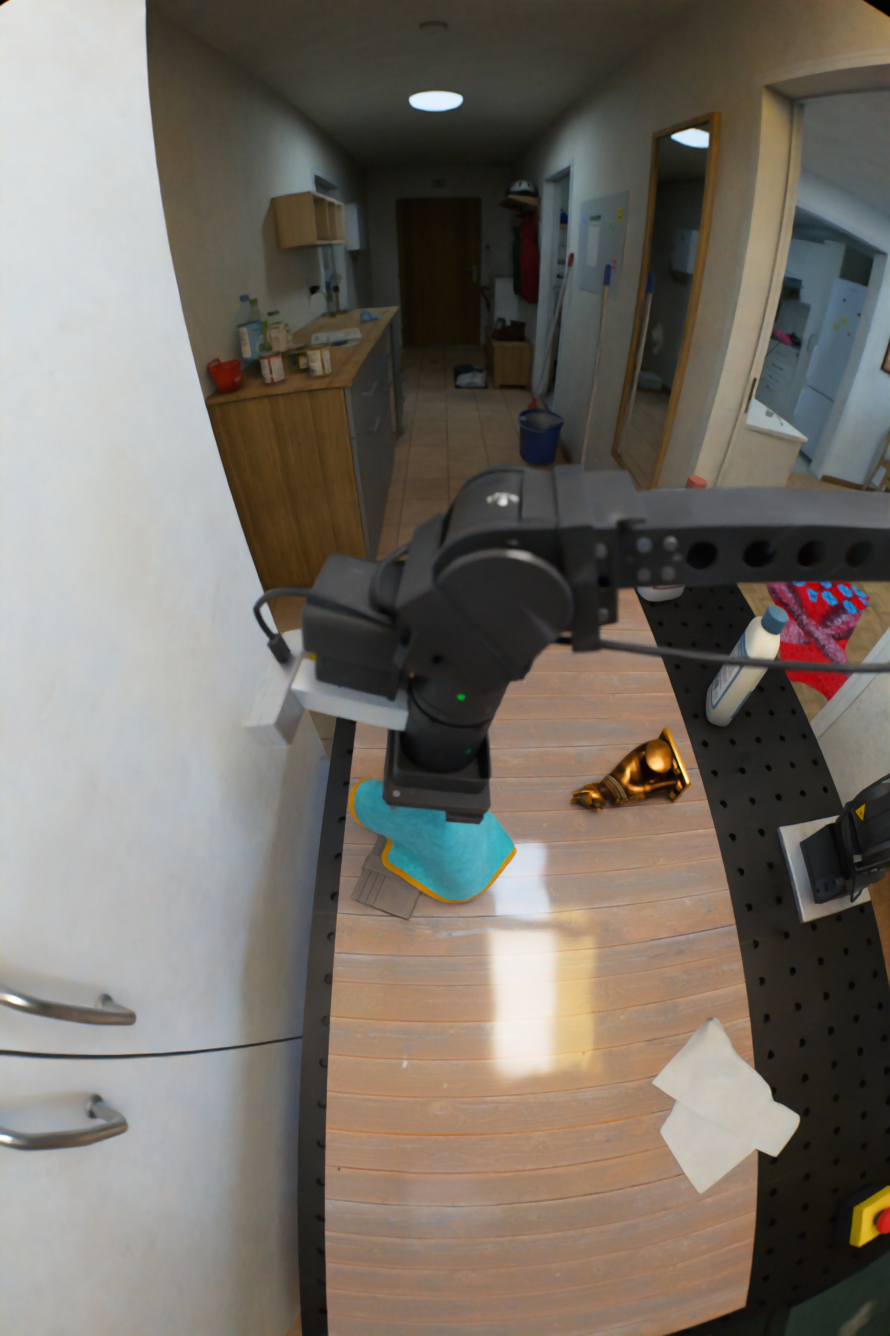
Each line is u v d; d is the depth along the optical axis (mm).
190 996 350
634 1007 426
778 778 598
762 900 488
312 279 2229
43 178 106
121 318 243
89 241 175
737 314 854
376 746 660
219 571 480
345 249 2901
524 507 176
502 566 170
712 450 1200
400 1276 219
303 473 1573
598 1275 202
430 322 4691
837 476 2898
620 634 788
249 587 566
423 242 3873
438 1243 252
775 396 3508
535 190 2455
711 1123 315
